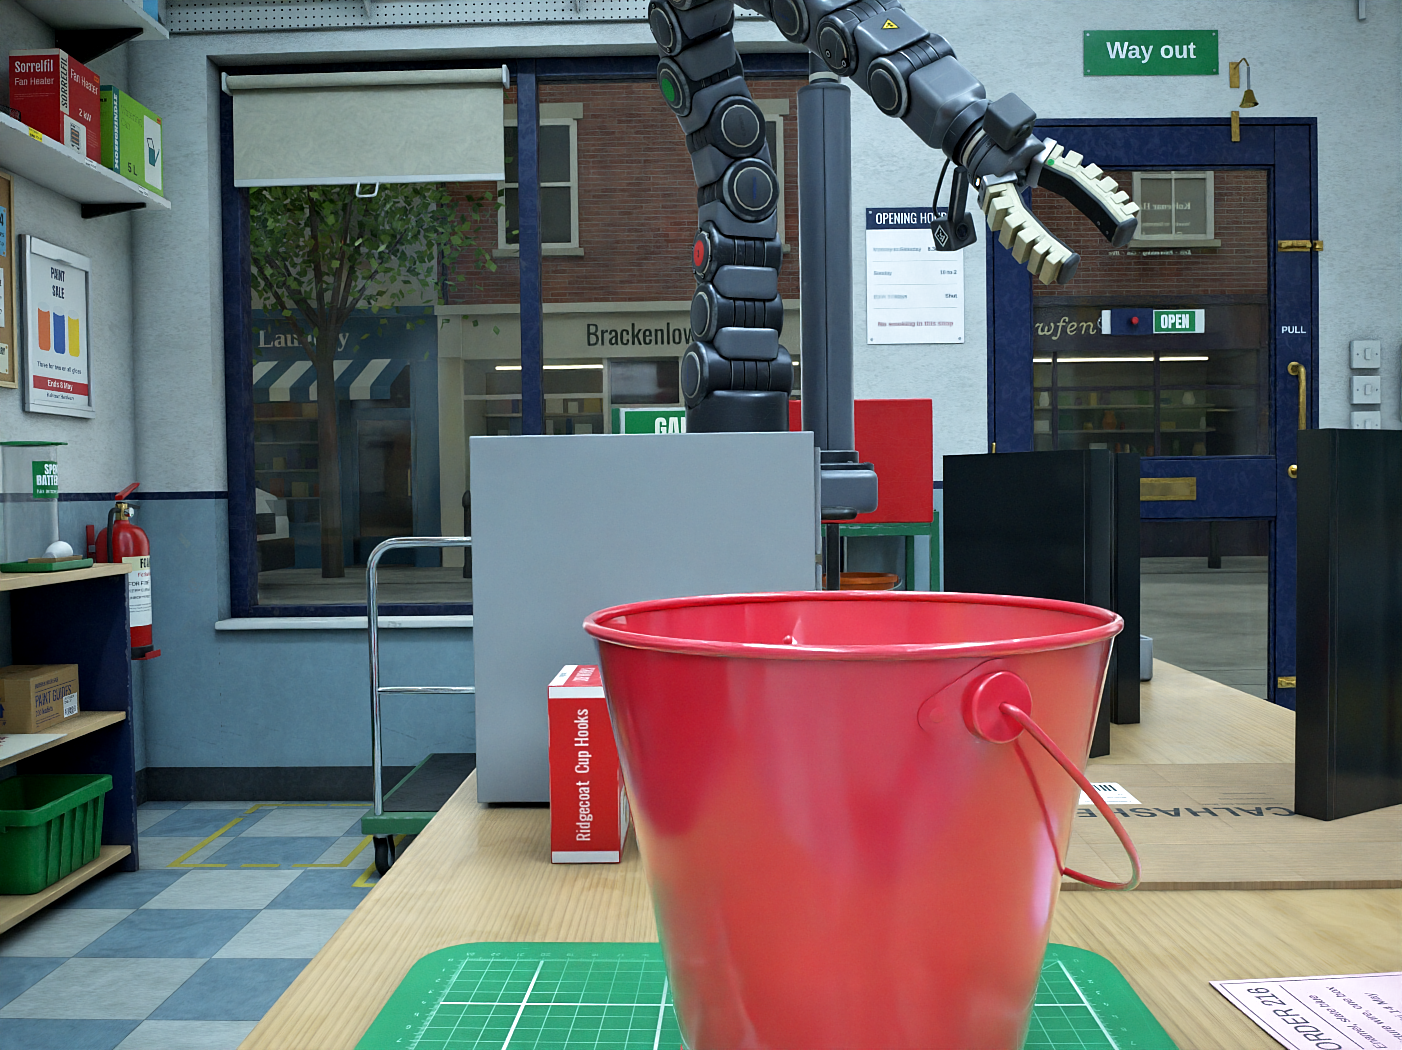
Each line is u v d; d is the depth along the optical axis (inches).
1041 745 12.57
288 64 150.94
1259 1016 16.27
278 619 150.35
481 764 27.86
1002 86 145.85
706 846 12.92
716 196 43.36
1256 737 34.42
